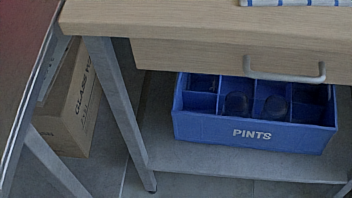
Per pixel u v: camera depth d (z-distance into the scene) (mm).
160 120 1188
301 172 1066
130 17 552
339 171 1055
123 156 1212
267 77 591
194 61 649
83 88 1139
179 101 1094
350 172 1020
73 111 1067
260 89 1200
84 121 1163
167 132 1166
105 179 1176
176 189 1339
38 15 572
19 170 1209
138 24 548
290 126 952
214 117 979
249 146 1092
